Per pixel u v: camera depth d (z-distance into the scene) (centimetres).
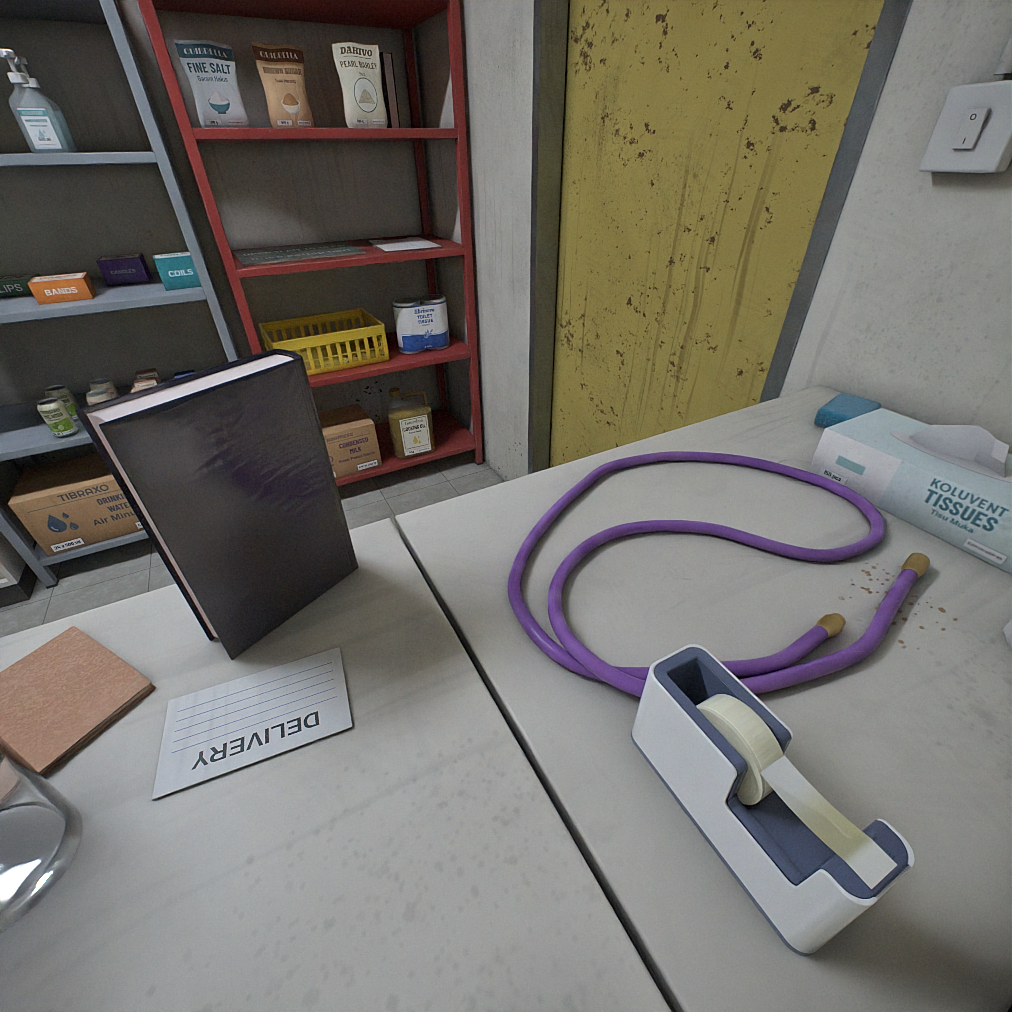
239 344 201.7
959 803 30.7
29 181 151.7
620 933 25.9
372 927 26.2
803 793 24.6
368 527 54.3
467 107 160.4
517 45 129.9
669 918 26.3
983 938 25.5
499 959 25.1
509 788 31.8
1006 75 56.7
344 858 28.8
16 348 170.1
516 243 158.3
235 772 32.9
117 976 24.8
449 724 35.5
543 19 119.4
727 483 60.3
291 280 198.8
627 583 46.7
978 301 64.5
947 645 40.4
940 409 71.5
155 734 35.2
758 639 41.2
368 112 148.9
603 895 27.2
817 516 54.7
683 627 42.3
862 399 73.0
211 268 184.4
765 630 41.9
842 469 58.0
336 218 195.1
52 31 139.3
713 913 26.5
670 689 29.0
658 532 52.8
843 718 35.4
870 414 61.2
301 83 146.9
